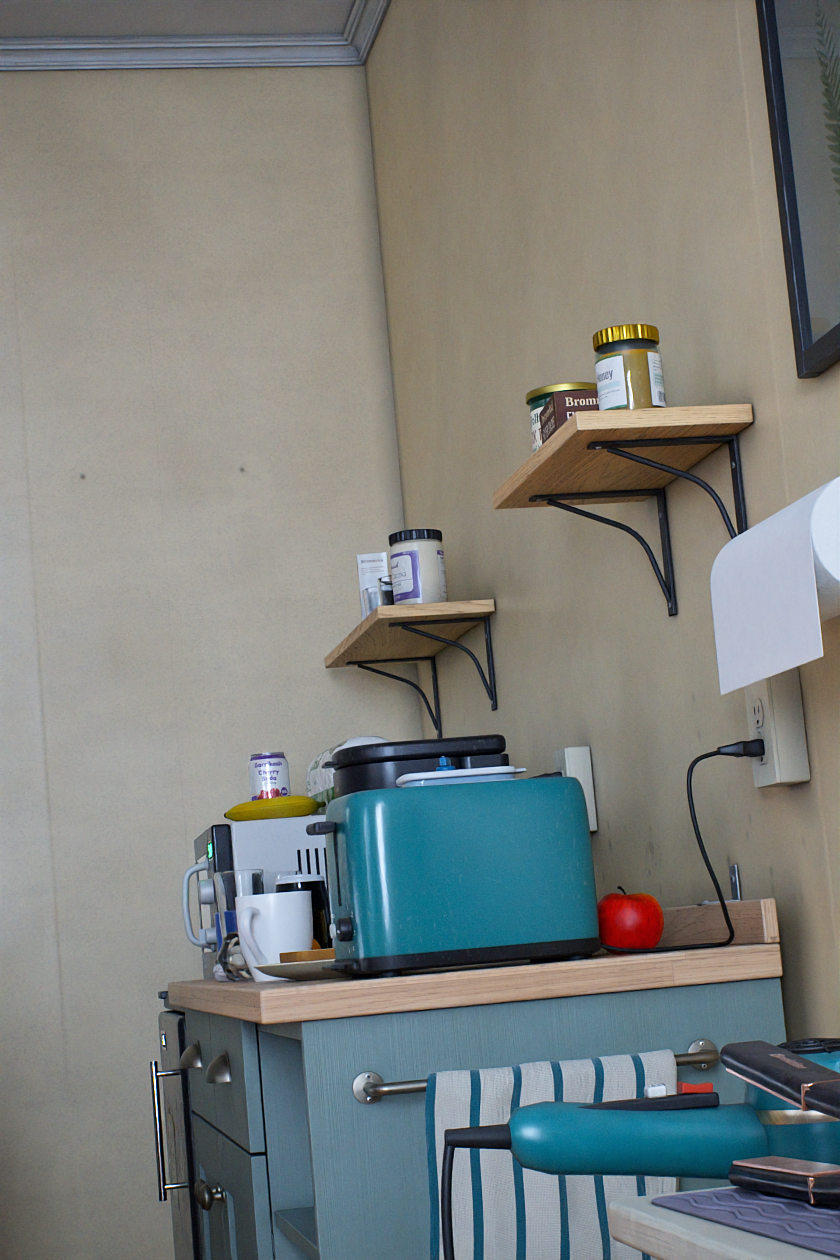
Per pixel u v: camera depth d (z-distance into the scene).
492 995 2.279
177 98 4.454
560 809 2.346
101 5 4.253
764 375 2.367
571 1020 2.301
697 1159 1.339
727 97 2.428
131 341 4.370
